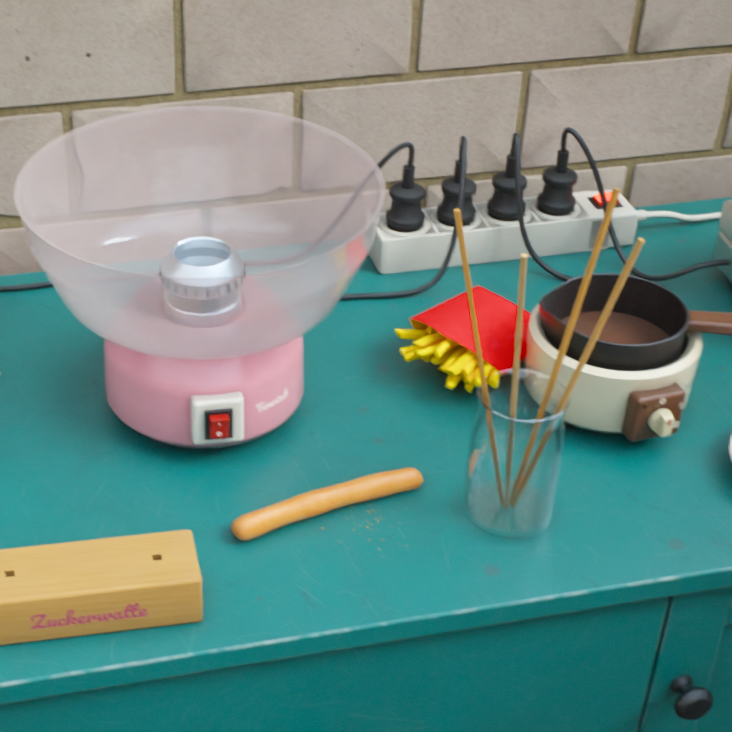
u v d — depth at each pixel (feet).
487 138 5.180
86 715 3.631
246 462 4.135
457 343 4.403
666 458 4.166
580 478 4.089
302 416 4.314
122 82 4.743
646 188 5.466
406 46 4.894
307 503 3.899
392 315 4.764
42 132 4.785
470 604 3.678
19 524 3.912
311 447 4.194
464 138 4.811
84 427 4.262
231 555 3.819
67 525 3.910
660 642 3.987
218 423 3.980
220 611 3.651
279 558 3.811
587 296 4.392
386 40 4.865
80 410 4.329
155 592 3.527
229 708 3.736
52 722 3.619
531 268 5.013
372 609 3.661
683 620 3.937
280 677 3.709
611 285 4.378
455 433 4.253
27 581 3.518
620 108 5.230
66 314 4.753
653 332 4.343
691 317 4.183
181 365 3.989
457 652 3.806
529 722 4.051
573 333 4.110
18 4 4.515
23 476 4.076
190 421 4.041
